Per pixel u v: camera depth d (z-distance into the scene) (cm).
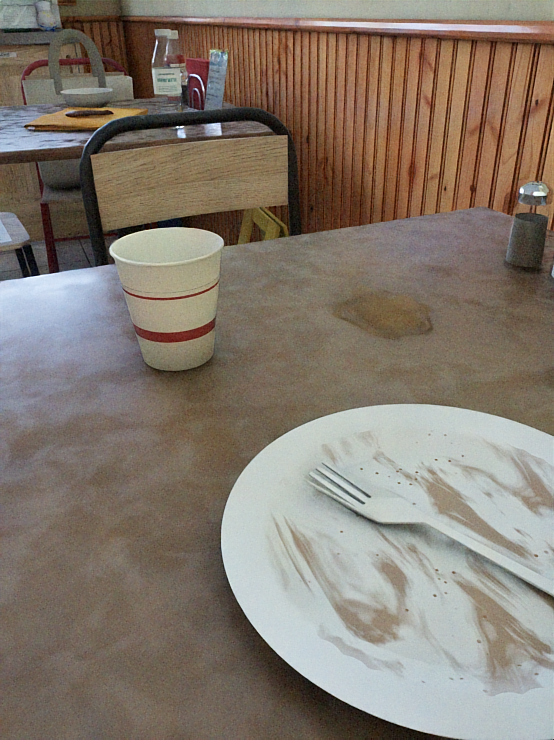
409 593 29.6
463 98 100.2
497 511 34.3
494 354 50.6
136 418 43.3
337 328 55.1
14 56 267.1
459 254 71.0
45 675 26.6
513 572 29.9
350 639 27.1
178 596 30.1
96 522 34.6
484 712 23.5
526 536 32.7
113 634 28.3
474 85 97.3
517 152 91.9
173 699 25.6
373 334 53.9
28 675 26.6
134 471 38.4
